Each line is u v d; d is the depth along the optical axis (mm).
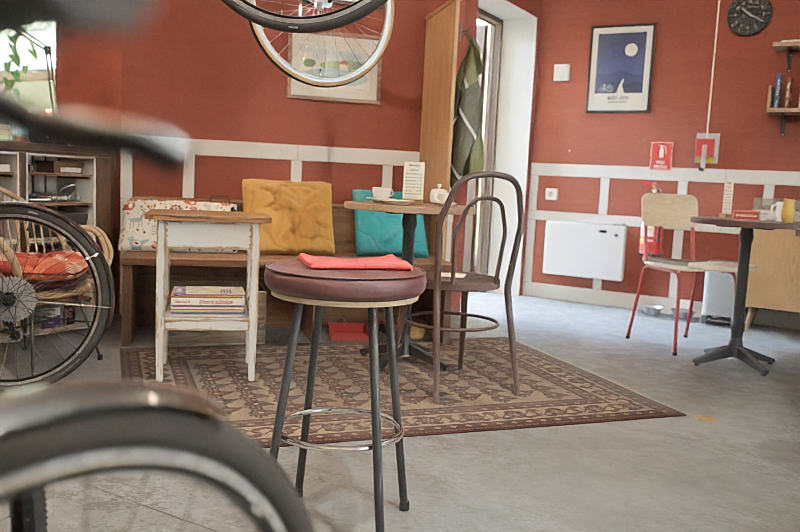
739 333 3923
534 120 5951
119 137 241
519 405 3032
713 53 5274
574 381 3449
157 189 4469
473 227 6146
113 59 4372
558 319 5067
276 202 4136
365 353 3730
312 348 1979
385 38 3350
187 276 4177
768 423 2972
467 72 4255
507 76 5954
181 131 4464
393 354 1943
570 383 3410
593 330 4736
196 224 3073
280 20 1851
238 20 4468
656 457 2531
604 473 2366
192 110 4465
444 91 4329
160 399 568
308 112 4630
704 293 5164
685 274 5469
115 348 3667
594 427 2816
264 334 3895
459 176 4257
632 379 3558
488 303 5596
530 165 5977
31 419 477
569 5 5751
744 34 5135
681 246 5465
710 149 5253
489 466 2377
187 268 4172
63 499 1997
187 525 1886
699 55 5320
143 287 4170
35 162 3868
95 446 529
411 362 3656
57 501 1984
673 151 5451
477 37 6008
